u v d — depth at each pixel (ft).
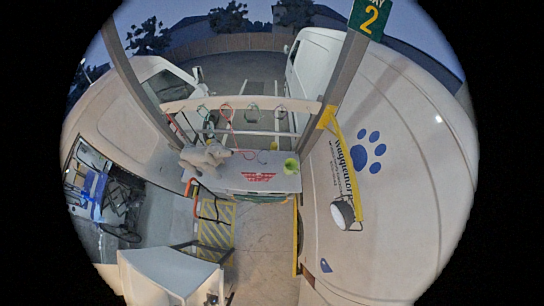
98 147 0.956
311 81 4.752
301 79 6.114
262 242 4.578
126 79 1.059
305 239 3.974
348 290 1.003
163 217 4.455
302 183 5.437
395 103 1.150
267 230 4.913
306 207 4.526
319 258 2.588
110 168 2.469
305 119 5.457
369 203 1.597
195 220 4.796
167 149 4.180
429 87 0.451
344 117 2.652
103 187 1.734
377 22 0.525
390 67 1.058
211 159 2.423
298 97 6.851
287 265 3.952
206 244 4.201
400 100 1.038
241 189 3.430
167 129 3.006
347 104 2.514
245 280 3.393
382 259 0.828
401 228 0.789
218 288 1.783
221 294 1.661
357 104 2.157
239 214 5.241
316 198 3.789
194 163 2.747
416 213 0.637
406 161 1.000
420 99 0.661
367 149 1.876
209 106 2.321
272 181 3.626
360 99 2.045
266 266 3.906
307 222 4.142
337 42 2.455
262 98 2.190
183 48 23.275
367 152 1.870
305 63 5.483
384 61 1.121
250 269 3.766
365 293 0.634
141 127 2.663
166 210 4.718
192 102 2.172
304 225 4.401
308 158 4.892
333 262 1.898
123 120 1.831
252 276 3.555
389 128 1.354
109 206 2.271
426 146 0.649
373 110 1.705
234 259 3.983
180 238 4.058
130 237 2.577
